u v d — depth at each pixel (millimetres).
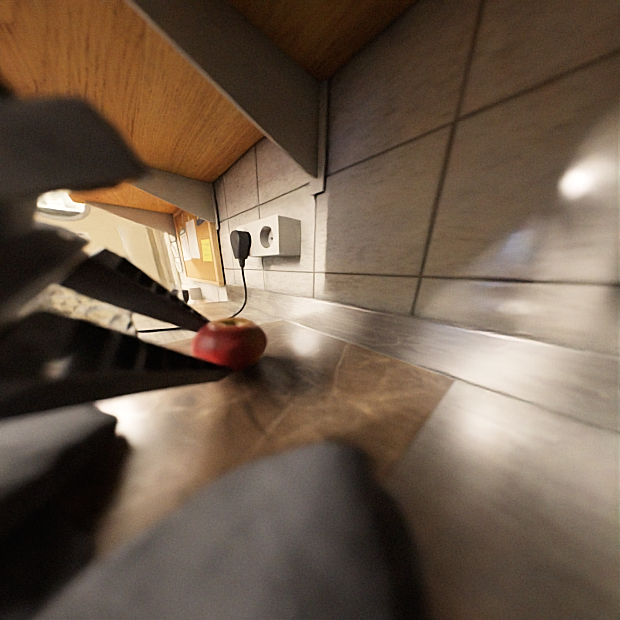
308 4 146
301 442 105
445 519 74
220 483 65
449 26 138
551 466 95
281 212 314
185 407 129
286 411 127
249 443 104
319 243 271
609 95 103
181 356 117
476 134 140
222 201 458
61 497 79
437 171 160
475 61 132
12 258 74
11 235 75
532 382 136
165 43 174
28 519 67
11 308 74
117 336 89
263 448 101
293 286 337
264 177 325
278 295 345
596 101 105
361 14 152
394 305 214
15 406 59
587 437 112
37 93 227
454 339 164
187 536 55
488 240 148
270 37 168
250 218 386
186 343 235
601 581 60
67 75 205
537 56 115
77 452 80
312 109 212
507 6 118
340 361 196
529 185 128
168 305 156
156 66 194
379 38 168
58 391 64
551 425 120
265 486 57
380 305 226
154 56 185
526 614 54
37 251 85
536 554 65
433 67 148
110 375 73
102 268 121
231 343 148
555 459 98
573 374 122
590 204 114
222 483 64
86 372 73
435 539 69
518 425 120
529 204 130
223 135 295
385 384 158
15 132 53
